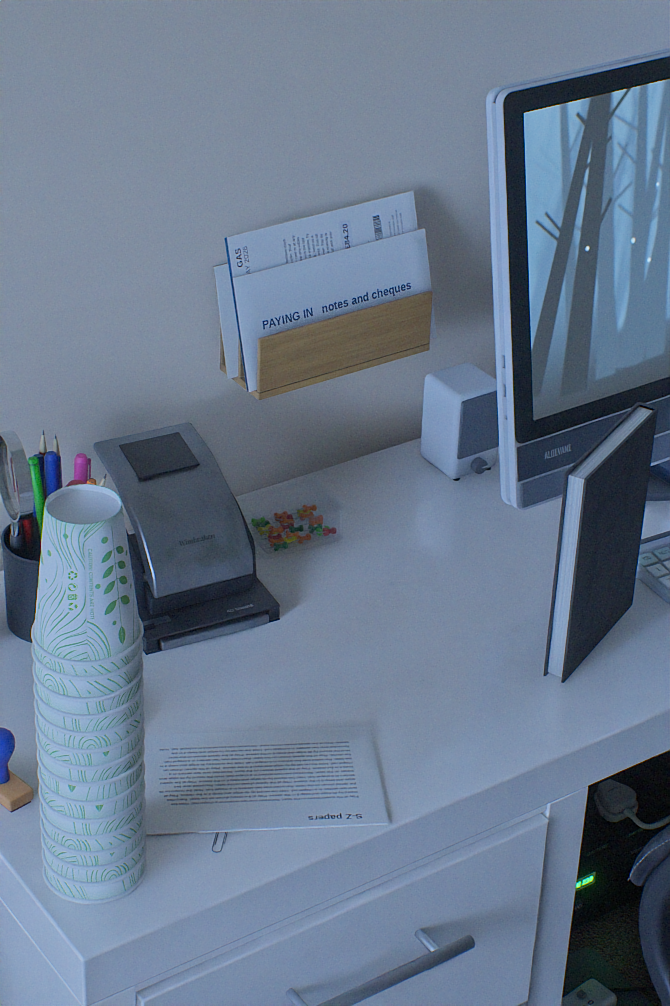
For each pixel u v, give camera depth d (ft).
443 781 5.713
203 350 6.641
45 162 5.992
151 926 5.203
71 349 6.347
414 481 7.024
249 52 6.215
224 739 5.825
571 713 5.986
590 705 6.021
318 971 5.630
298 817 5.555
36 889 5.301
